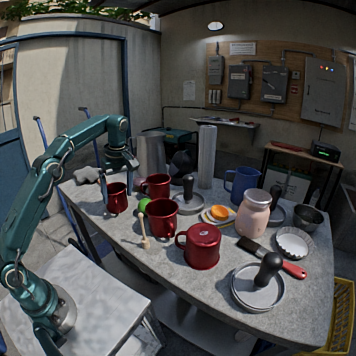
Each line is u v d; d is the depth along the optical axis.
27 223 0.219
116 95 1.967
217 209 0.536
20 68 0.885
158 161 0.745
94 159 2.009
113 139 0.390
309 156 1.390
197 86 2.186
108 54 1.631
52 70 1.192
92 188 0.677
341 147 1.420
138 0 1.283
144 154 0.718
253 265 0.340
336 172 1.548
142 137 0.686
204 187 0.677
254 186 0.543
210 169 0.642
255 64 1.613
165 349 0.666
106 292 0.382
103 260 1.023
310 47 1.155
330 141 1.483
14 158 1.136
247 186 0.535
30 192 0.224
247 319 0.244
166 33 2.042
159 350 0.592
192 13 1.683
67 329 0.251
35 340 0.188
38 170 0.240
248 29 1.456
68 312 0.273
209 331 0.648
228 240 0.436
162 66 2.350
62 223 1.560
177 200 0.587
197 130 2.485
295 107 1.570
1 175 1.043
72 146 0.305
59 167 0.265
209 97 2.059
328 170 1.606
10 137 1.035
